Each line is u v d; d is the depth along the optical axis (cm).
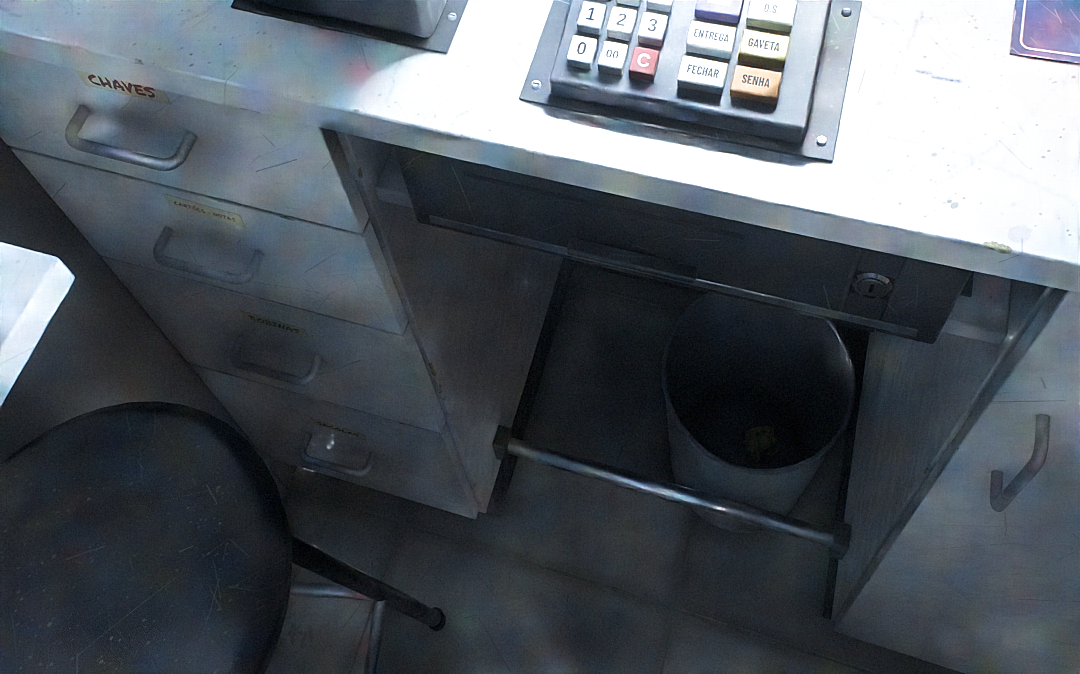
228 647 76.4
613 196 66.0
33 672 76.4
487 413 130.1
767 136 60.2
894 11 64.6
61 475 83.9
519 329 138.7
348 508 152.9
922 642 119.6
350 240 81.9
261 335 105.6
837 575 131.7
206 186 82.1
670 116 61.4
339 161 73.8
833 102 61.4
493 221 73.3
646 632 140.8
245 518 81.1
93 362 105.0
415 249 91.5
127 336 109.6
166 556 79.7
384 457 127.3
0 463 95.3
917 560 99.7
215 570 79.1
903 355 112.5
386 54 66.4
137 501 82.1
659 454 153.0
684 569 144.5
